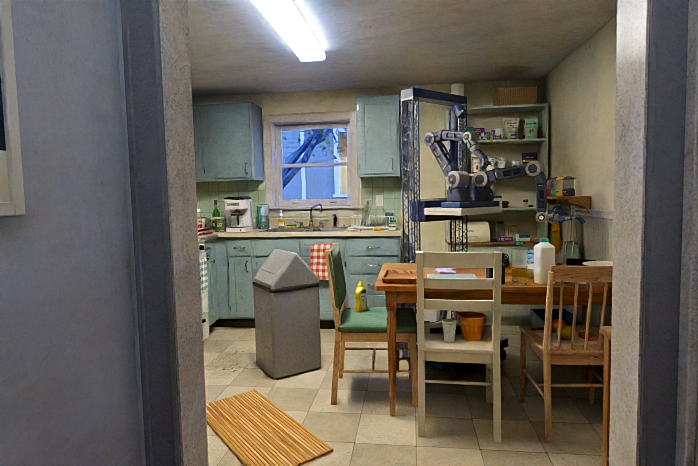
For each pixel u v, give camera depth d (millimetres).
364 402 2727
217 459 2168
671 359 840
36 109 742
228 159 4439
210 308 4086
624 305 913
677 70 804
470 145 2919
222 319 4366
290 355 3120
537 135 4321
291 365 3128
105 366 901
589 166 3202
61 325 789
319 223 4579
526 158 4267
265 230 4359
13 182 675
